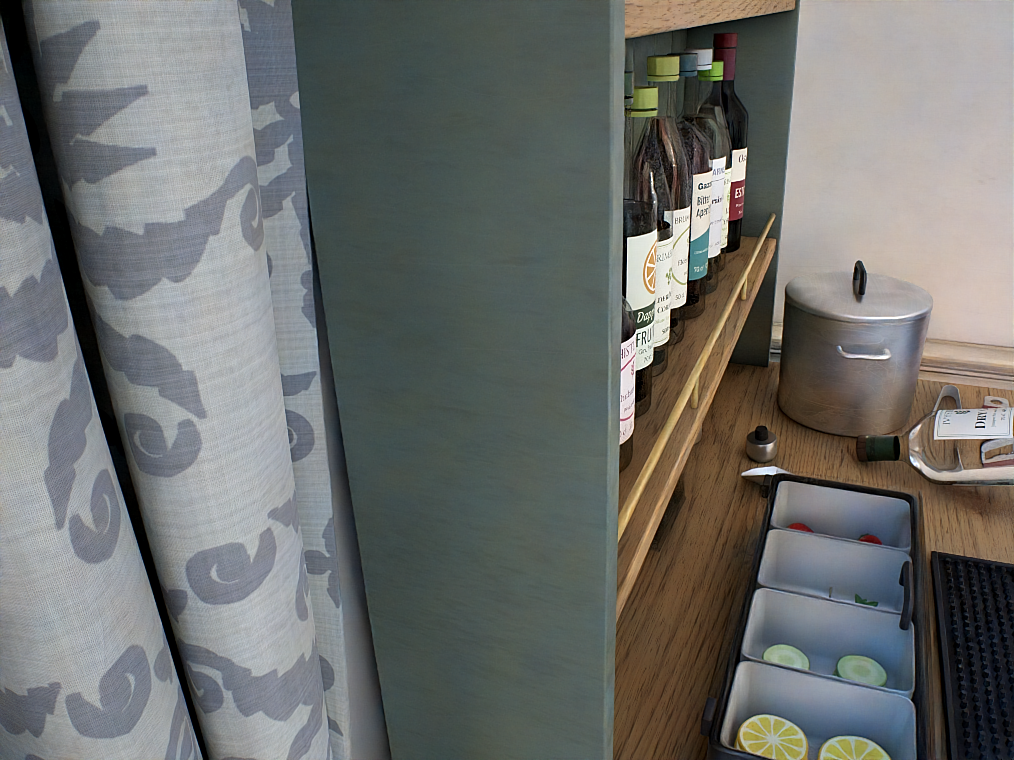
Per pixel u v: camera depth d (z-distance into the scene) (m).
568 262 0.392
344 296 0.453
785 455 1.087
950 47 1.454
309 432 0.389
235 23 0.200
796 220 1.688
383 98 0.395
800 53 1.559
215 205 0.199
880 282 1.136
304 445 0.391
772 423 1.170
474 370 0.438
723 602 0.829
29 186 0.161
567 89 0.358
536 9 0.349
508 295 0.412
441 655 0.542
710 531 0.941
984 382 1.666
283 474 0.247
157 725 0.206
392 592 0.536
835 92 1.562
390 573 0.529
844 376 1.085
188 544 0.225
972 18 1.422
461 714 0.559
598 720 0.509
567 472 0.441
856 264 1.127
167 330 0.201
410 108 0.392
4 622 0.173
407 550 0.514
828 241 1.680
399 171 0.408
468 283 0.418
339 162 0.420
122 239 0.189
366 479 0.503
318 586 0.421
